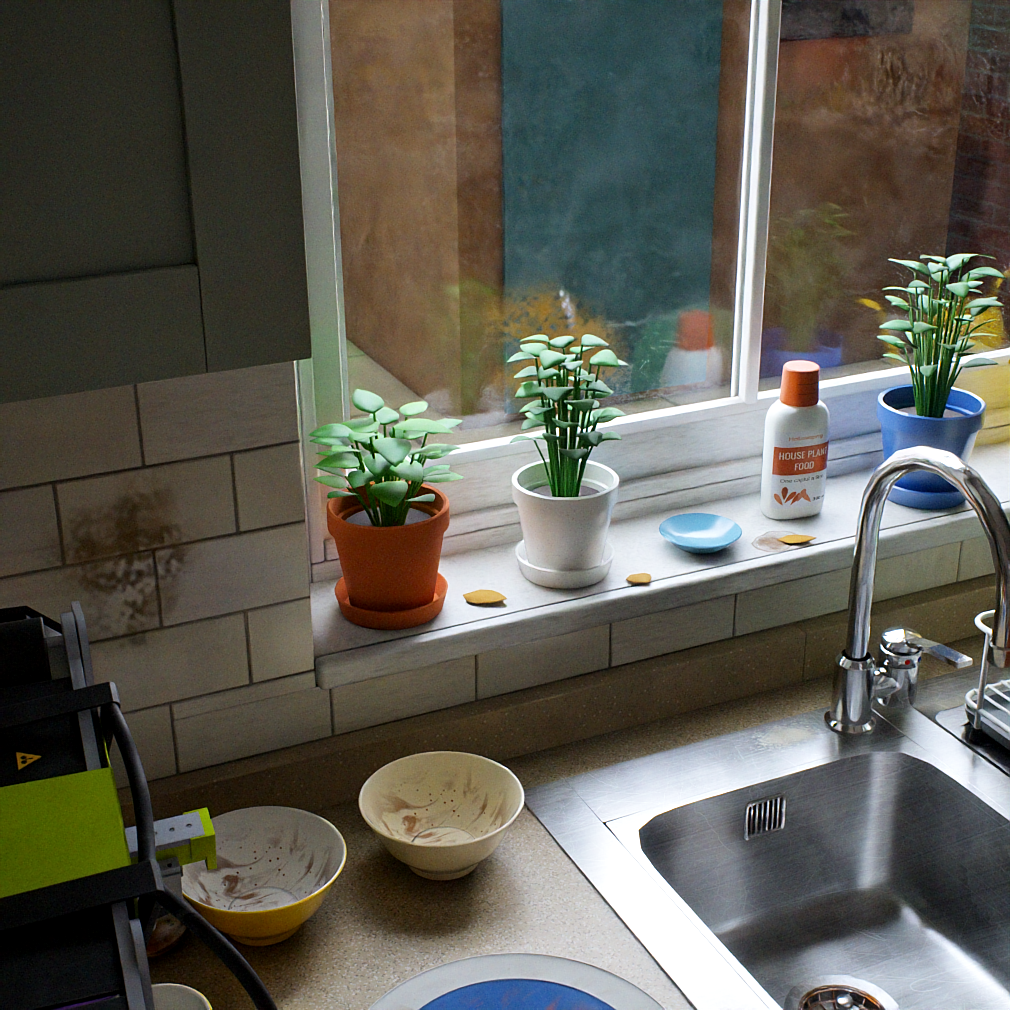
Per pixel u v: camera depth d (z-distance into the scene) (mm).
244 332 975
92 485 1298
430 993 1225
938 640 1776
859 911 1597
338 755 1478
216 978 1271
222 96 916
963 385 1914
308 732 1480
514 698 1561
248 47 912
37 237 908
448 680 1528
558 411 1547
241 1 901
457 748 1536
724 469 1782
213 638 1400
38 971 606
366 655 1464
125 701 1385
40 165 894
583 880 1385
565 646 1575
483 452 1660
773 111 1661
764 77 1642
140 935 615
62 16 870
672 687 1628
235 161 933
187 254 950
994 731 1580
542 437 1584
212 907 1247
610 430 1719
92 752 709
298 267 975
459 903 1357
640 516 1751
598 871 1392
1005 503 1775
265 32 913
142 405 1292
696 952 1290
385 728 1511
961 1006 1472
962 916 1537
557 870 1399
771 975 1515
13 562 1293
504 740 1558
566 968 1245
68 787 687
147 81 902
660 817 1475
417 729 1509
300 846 1366
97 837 662
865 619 1558
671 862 1501
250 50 913
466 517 1658
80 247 921
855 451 1857
